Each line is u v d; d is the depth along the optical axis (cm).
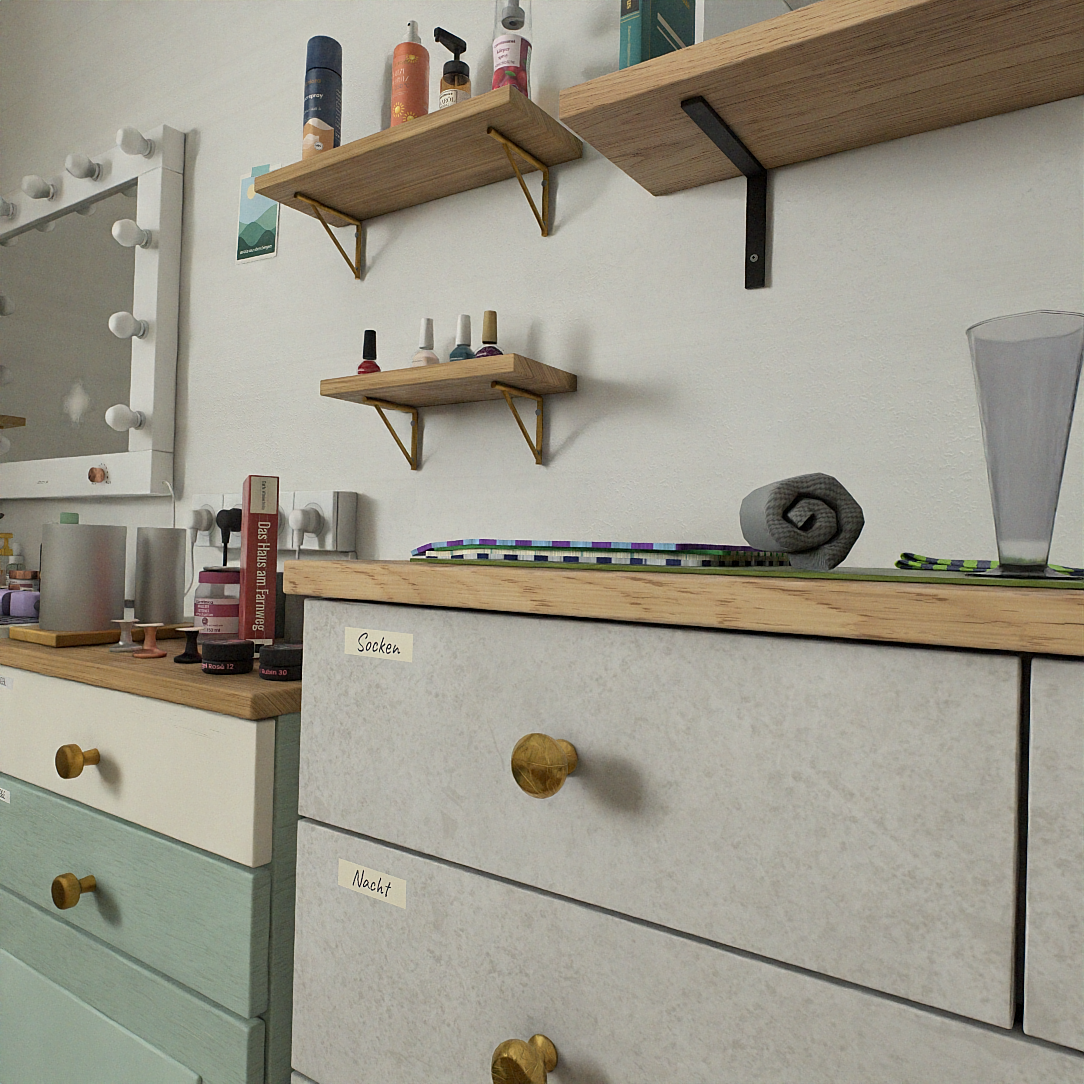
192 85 146.2
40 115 178.3
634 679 44.0
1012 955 33.9
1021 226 73.4
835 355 82.3
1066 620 32.1
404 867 52.9
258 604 79.0
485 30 108.7
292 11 131.2
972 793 34.9
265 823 63.4
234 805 64.0
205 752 66.2
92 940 75.5
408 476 114.3
